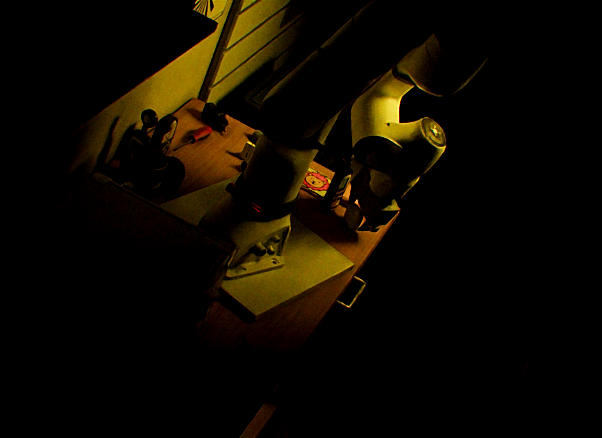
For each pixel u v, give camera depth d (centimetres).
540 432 309.3
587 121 563.2
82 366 93.2
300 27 349.7
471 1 217.7
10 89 181.5
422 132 250.1
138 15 204.5
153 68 201.1
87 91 188.3
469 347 395.0
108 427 160.3
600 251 473.1
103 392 92.7
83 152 244.1
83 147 242.6
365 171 266.7
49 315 161.7
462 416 366.6
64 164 237.6
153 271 208.6
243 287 240.6
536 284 438.6
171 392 213.3
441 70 233.0
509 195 483.0
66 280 199.1
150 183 247.0
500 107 543.0
